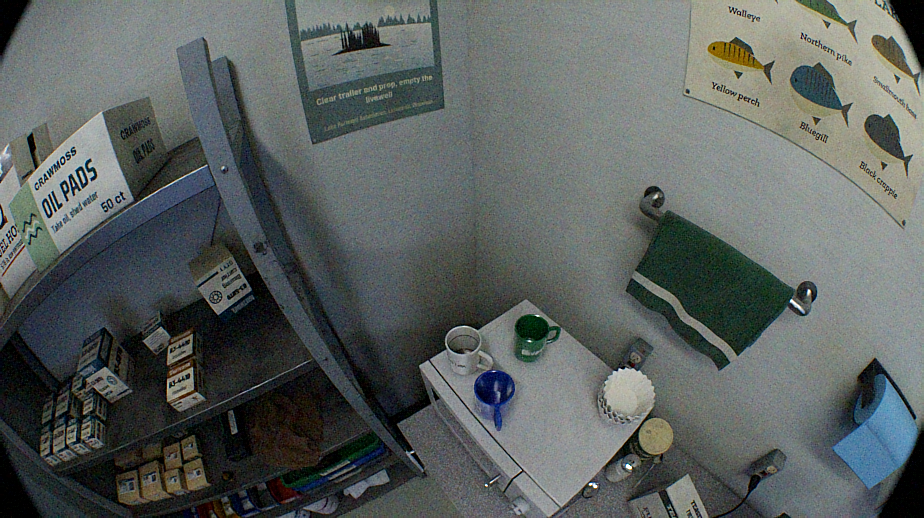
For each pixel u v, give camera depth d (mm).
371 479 1238
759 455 404
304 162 704
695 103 389
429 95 810
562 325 987
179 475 501
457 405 627
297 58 555
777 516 288
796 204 287
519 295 1141
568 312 935
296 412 786
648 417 764
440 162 959
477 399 549
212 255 564
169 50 351
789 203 299
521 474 493
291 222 759
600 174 641
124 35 244
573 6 479
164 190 250
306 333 487
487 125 891
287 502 824
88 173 170
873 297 152
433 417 852
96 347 328
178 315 602
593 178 663
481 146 961
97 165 178
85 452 199
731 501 445
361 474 966
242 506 758
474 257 1300
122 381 372
